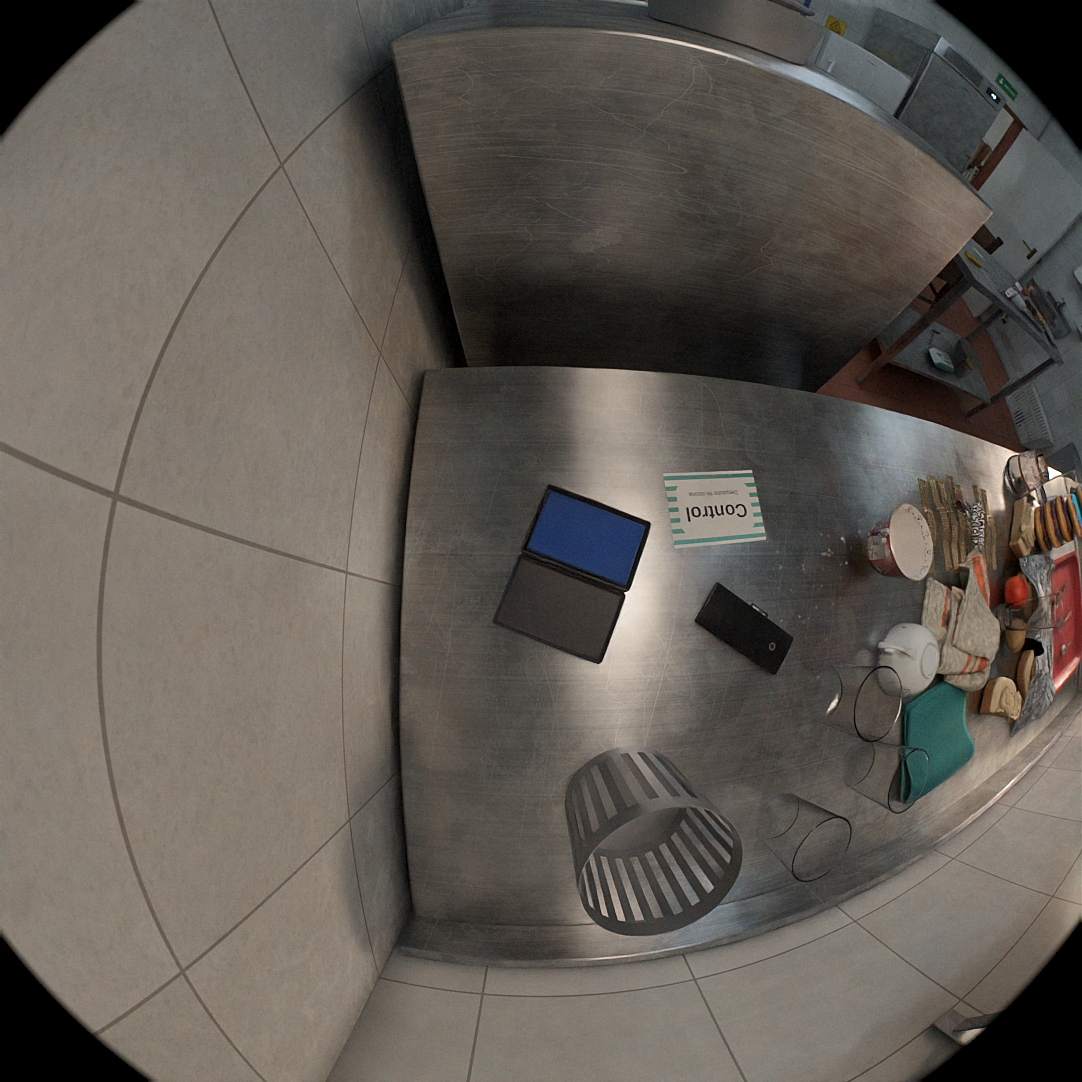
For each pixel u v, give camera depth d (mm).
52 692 51
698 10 123
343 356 256
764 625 358
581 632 366
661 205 292
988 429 1448
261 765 157
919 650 306
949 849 215
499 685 359
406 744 346
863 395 1448
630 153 238
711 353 523
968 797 282
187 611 123
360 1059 89
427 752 345
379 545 349
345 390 266
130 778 74
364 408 303
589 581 370
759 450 409
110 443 81
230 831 118
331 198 189
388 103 211
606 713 353
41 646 51
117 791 66
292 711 195
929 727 319
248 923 100
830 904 236
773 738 342
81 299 53
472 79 167
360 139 194
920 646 307
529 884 312
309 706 215
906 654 312
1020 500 379
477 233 338
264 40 54
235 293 132
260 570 178
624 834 322
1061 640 327
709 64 134
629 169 255
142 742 86
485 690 358
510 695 357
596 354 550
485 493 399
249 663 162
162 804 85
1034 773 213
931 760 300
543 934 282
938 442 418
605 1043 132
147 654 98
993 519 391
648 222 315
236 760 138
